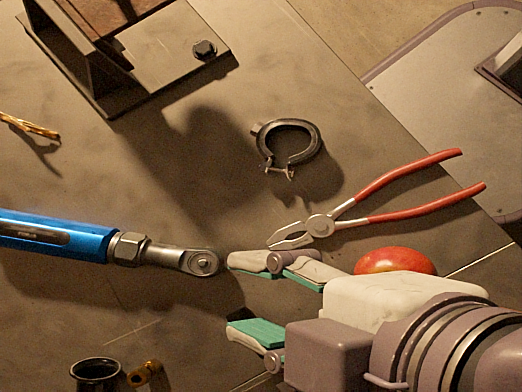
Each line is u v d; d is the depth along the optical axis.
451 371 0.207
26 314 0.592
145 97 0.585
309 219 0.562
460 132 1.144
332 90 0.580
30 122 0.606
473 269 0.555
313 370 0.238
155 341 0.578
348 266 0.566
